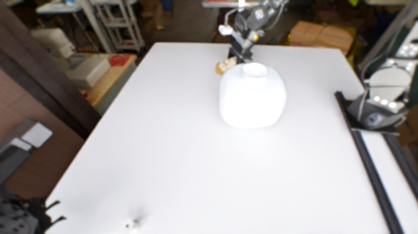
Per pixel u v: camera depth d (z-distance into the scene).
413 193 0.396
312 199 0.414
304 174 0.454
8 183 0.478
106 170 0.507
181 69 0.801
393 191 0.407
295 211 0.401
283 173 0.461
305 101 0.618
